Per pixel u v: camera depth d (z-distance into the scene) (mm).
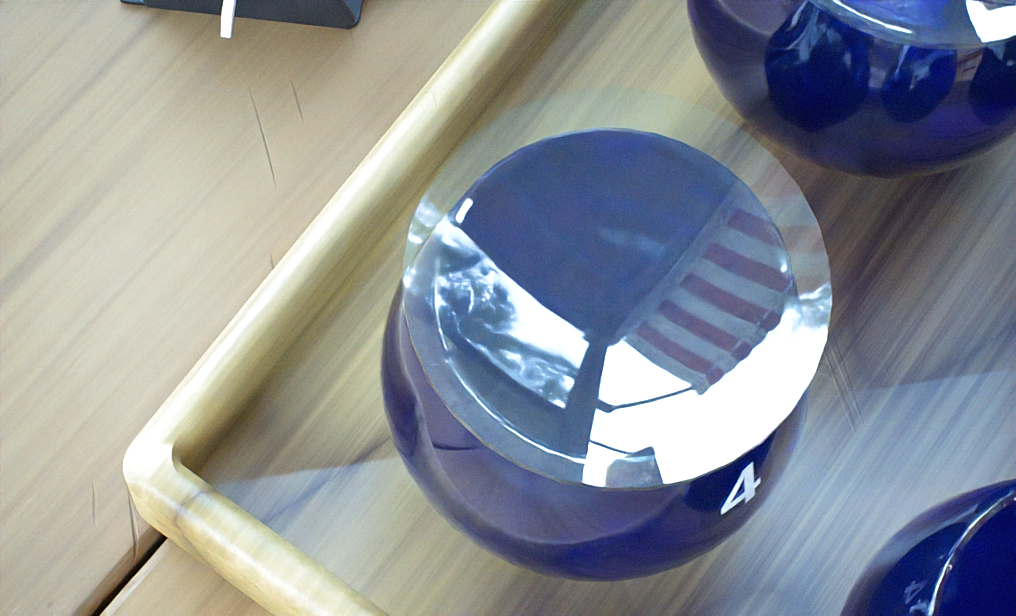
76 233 390
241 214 393
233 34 405
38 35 403
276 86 402
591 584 366
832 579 368
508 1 385
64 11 405
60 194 392
